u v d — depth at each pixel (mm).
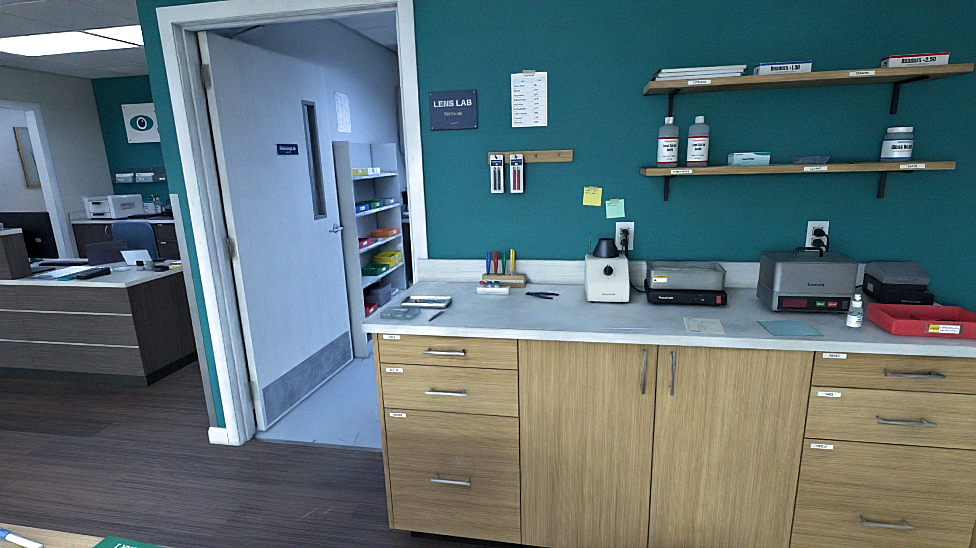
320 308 3269
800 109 1796
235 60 2474
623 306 1764
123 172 5883
